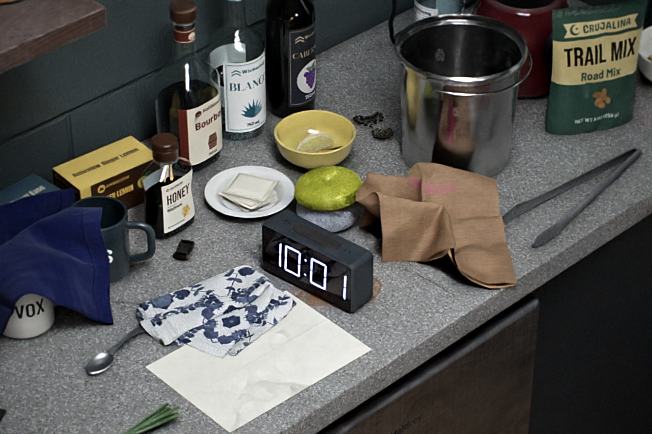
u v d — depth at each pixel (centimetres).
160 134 250.9
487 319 248.1
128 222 245.6
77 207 245.3
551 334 271.4
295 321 241.7
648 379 302.1
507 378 259.2
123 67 267.3
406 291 247.0
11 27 218.8
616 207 263.0
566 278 267.3
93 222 242.1
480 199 260.4
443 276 249.7
